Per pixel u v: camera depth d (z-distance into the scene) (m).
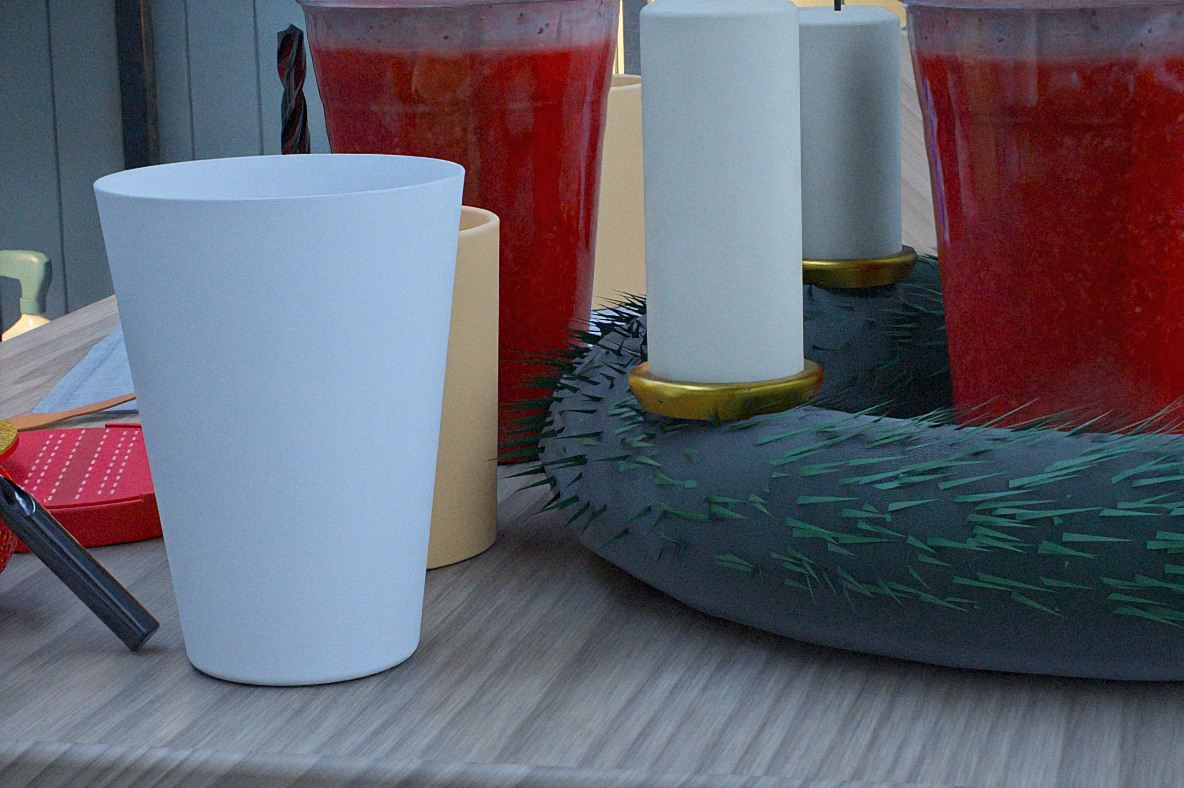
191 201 0.580
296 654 0.610
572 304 0.823
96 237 3.751
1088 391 0.732
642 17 0.632
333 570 0.606
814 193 0.808
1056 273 0.725
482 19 0.782
